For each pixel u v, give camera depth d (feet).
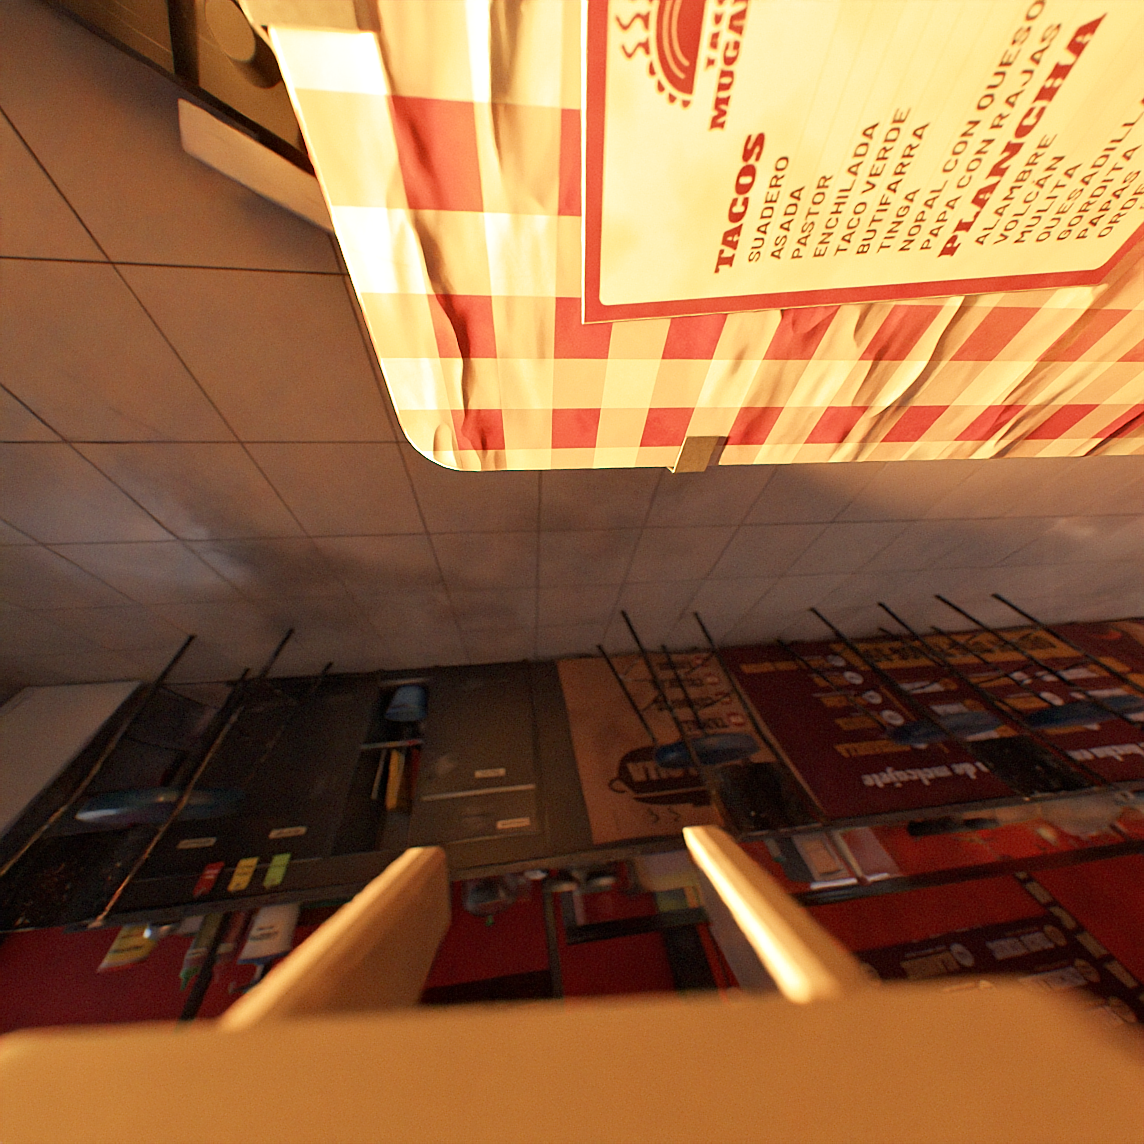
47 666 4.808
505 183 0.378
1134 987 7.167
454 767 4.603
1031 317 0.540
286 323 2.087
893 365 0.578
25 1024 5.616
